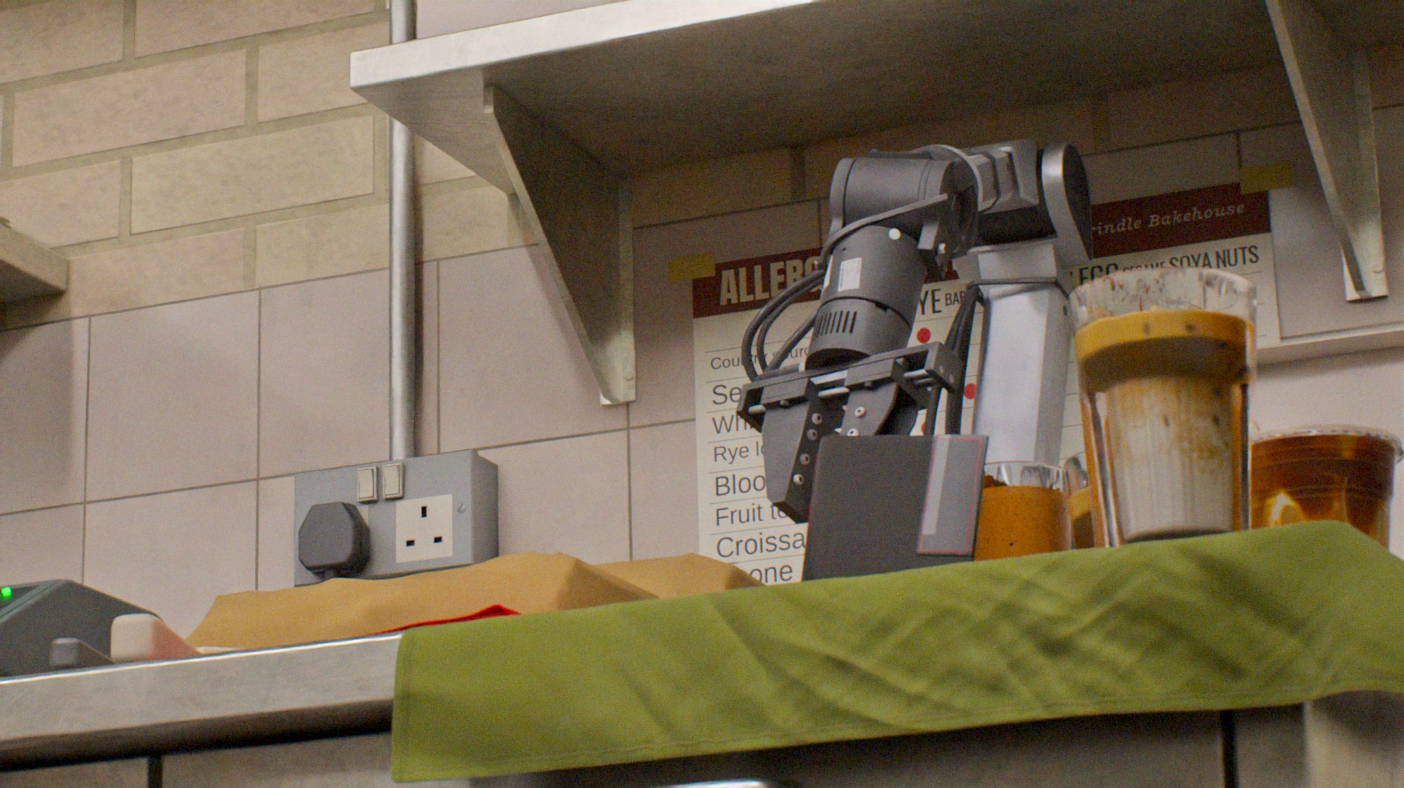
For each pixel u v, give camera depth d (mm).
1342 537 1766
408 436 2837
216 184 3004
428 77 2647
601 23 2593
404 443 2834
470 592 2256
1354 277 2531
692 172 2814
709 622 1894
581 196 2770
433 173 2916
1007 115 2713
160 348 2982
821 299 2335
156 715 2032
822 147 2772
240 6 3044
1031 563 1832
